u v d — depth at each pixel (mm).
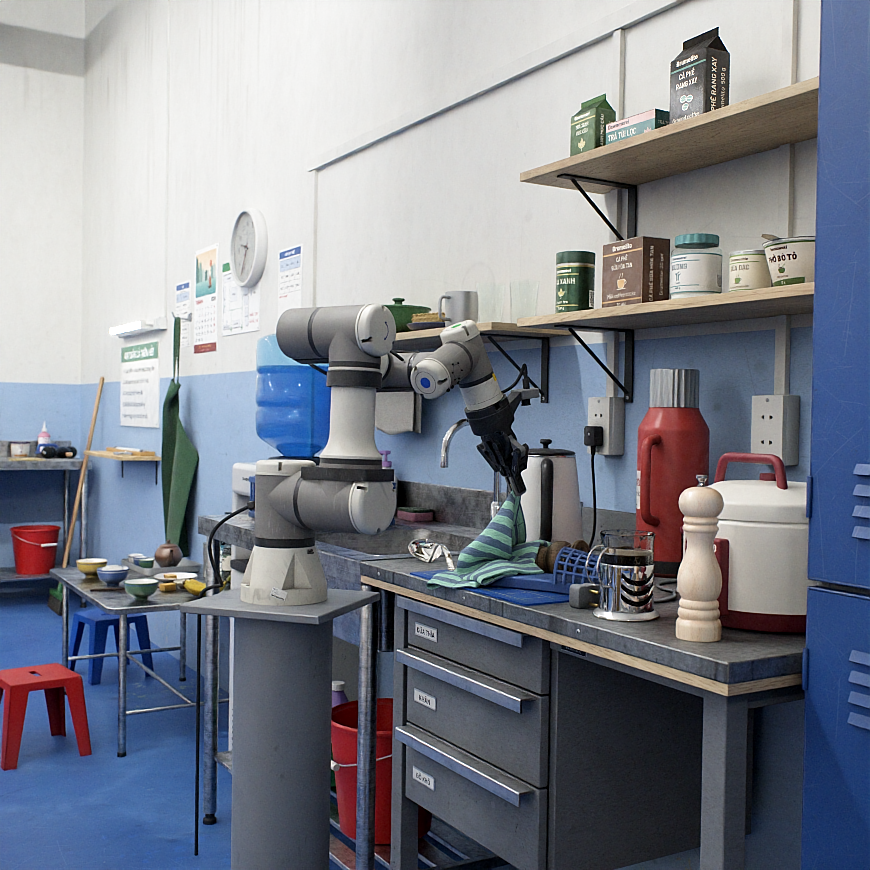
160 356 5179
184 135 4871
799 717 1863
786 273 1667
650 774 1754
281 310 3868
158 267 5215
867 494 1213
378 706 2580
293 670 1532
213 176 4526
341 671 3242
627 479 2253
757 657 1286
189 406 4789
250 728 1538
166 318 5081
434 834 2419
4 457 6371
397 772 2046
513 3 2623
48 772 3350
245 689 1544
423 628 1960
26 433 6492
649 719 1750
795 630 1420
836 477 1255
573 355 2413
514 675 1713
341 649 3240
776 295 1627
